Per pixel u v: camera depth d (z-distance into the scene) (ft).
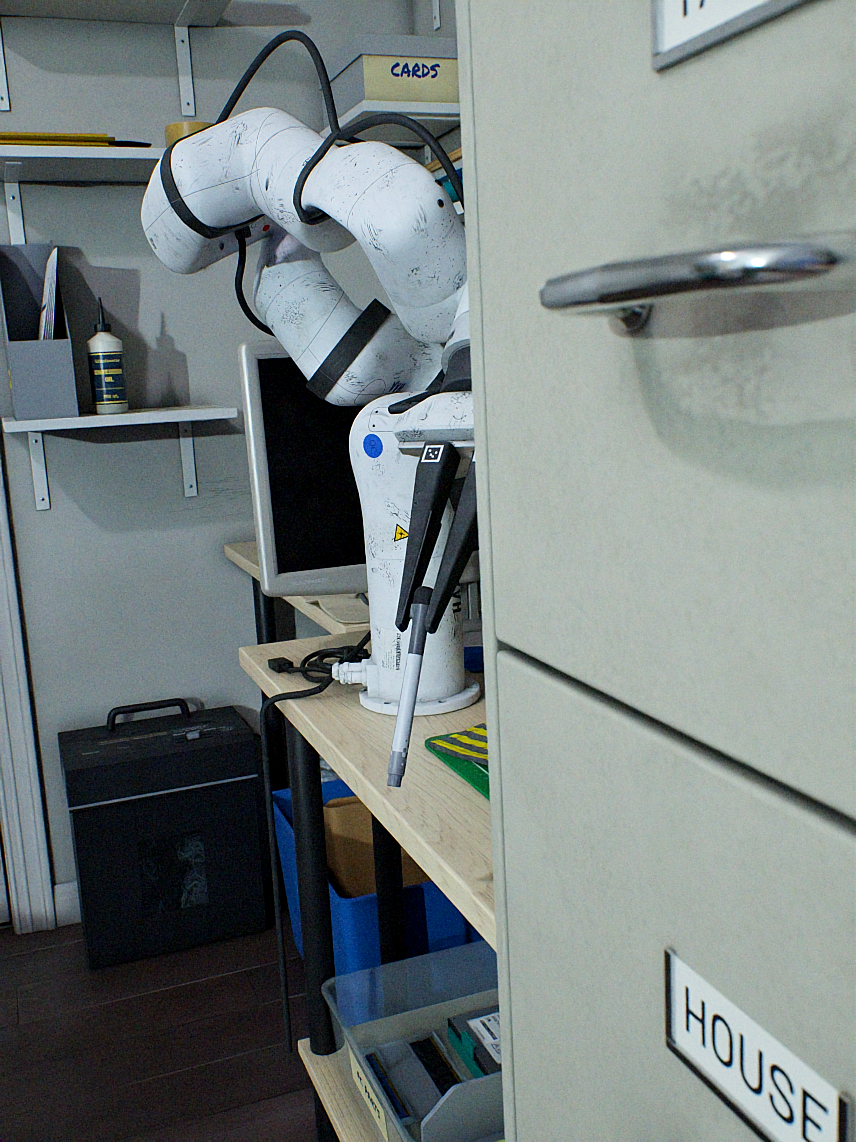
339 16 7.291
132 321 7.119
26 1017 6.455
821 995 0.990
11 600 7.058
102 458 7.180
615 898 1.329
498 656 1.574
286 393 4.311
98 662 7.366
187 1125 5.460
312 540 4.385
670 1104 1.261
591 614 1.305
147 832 6.900
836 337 0.879
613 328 1.188
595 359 1.229
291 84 7.247
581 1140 1.496
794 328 0.923
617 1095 1.381
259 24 7.122
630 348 1.160
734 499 1.026
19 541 7.078
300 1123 5.430
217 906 7.135
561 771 1.426
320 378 3.669
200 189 3.217
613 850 1.320
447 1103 3.580
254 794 7.111
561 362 1.304
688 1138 1.232
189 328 7.250
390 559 3.639
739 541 1.026
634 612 1.214
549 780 1.462
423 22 7.294
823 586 0.927
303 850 4.689
